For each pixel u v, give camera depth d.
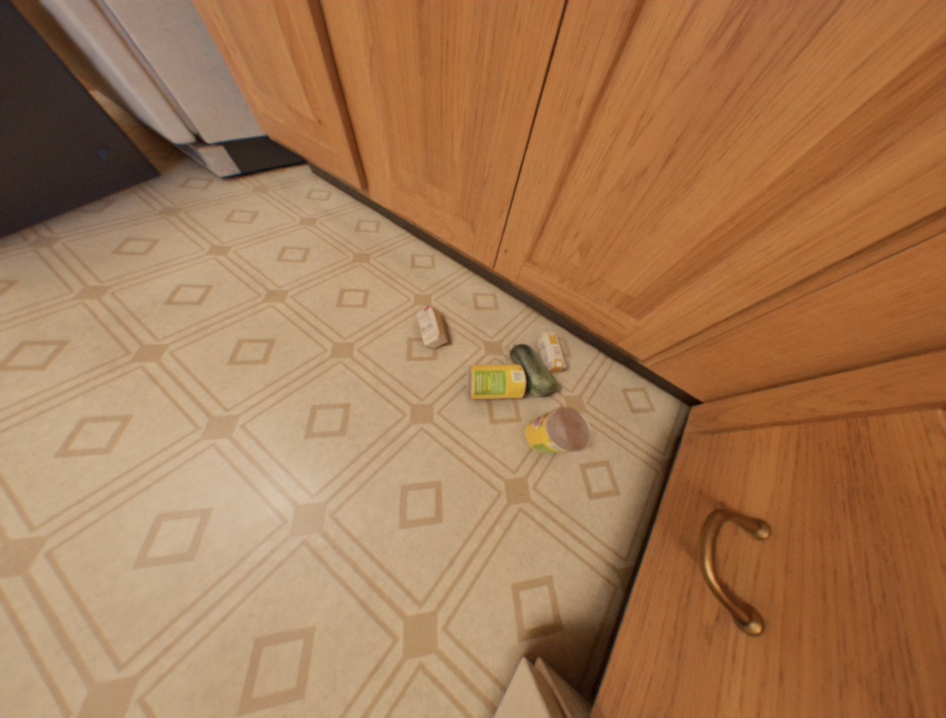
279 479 0.358
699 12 0.169
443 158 0.374
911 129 0.157
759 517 0.212
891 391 0.216
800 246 0.219
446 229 0.481
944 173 0.158
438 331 0.485
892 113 0.156
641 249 0.300
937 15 0.129
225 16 0.427
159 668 0.257
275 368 0.442
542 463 0.430
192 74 0.534
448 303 0.589
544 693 0.229
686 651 0.187
